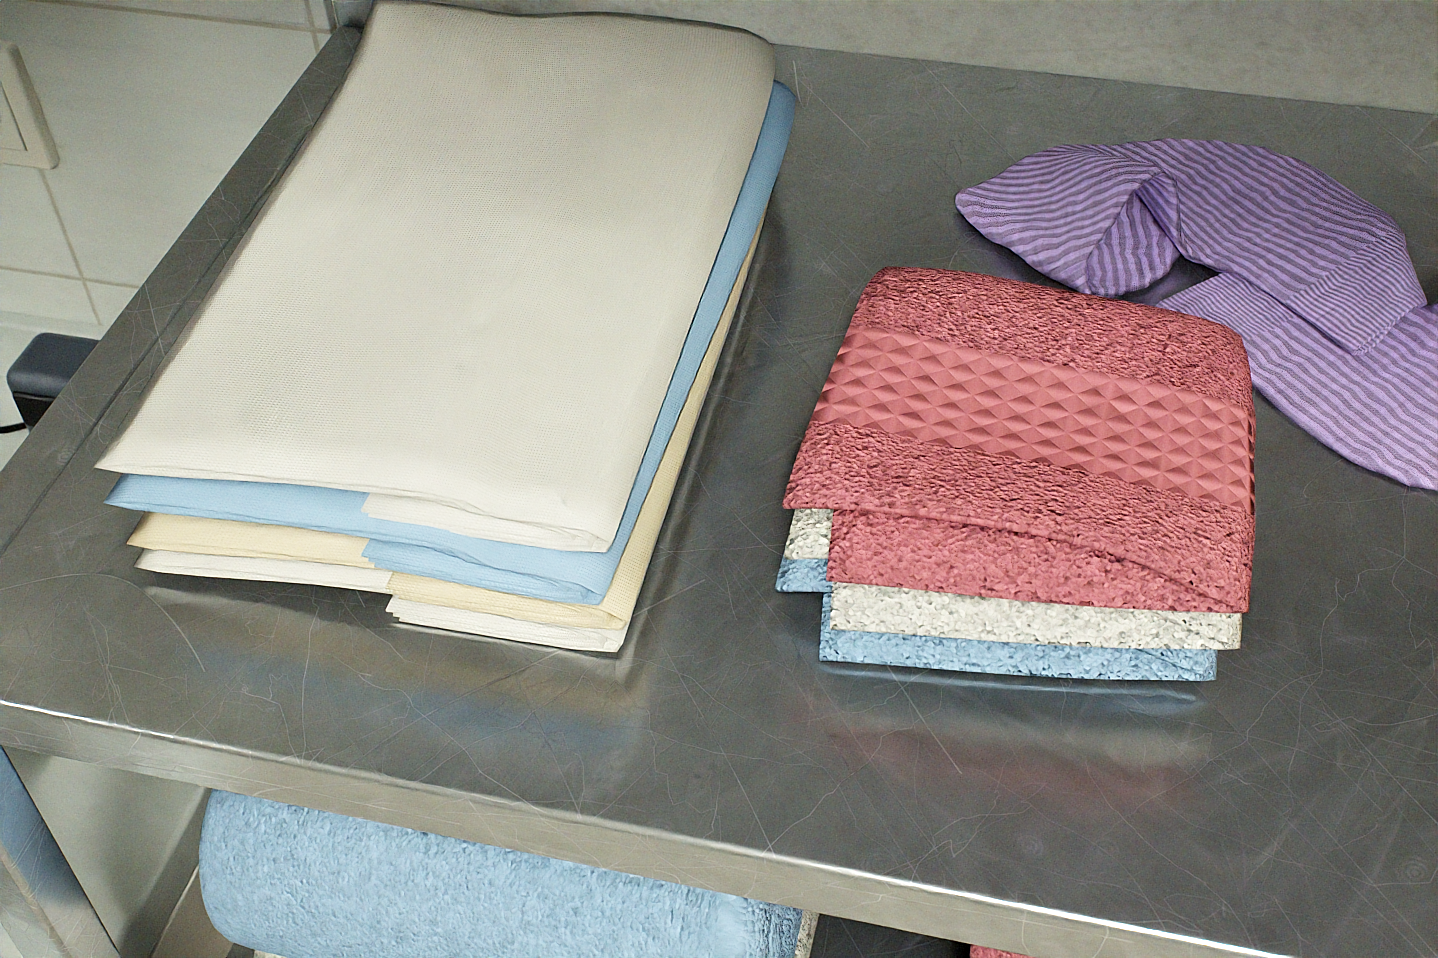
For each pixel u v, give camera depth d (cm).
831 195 75.1
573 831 53.7
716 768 54.3
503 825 54.5
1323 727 54.7
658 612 58.8
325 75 83.3
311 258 63.9
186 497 57.1
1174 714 55.2
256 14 90.1
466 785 54.1
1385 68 77.6
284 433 56.5
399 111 70.6
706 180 65.7
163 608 59.7
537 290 60.5
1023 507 52.8
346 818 70.7
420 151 68.4
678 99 69.2
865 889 51.9
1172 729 54.8
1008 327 59.1
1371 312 66.2
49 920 68.9
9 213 105.4
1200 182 74.2
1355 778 53.3
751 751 54.7
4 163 101.3
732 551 60.7
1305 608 58.1
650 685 56.7
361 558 56.5
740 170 66.7
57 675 57.7
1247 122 77.9
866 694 56.1
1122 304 59.9
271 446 56.1
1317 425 63.6
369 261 63.3
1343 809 52.5
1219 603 52.1
